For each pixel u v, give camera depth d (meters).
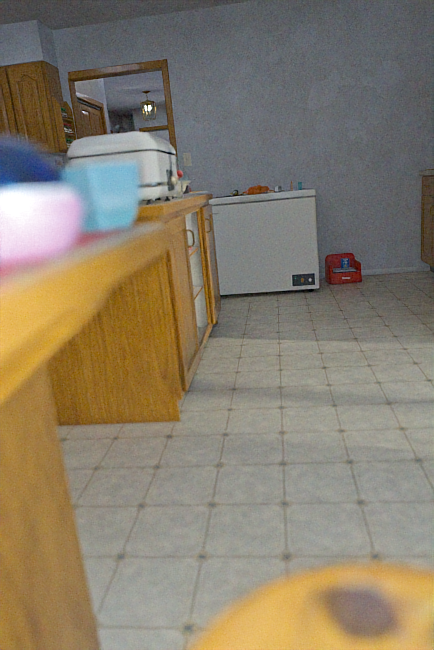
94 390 2.173
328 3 4.235
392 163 4.526
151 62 4.499
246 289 4.371
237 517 1.514
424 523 1.411
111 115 9.315
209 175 4.726
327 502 1.543
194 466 1.814
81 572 0.984
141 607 1.220
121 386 2.154
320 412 2.131
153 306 2.039
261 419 2.120
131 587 1.285
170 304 2.036
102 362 2.132
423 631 0.380
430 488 1.561
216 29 4.381
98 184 0.666
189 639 1.121
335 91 4.414
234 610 0.415
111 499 1.666
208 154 4.675
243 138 4.603
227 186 4.736
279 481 1.674
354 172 4.581
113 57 4.532
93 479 1.794
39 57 4.305
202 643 0.388
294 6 4.268
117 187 0.691
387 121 4.436
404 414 2.043
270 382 2.498
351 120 4.465
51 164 0.452
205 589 1.256
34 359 0.598
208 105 4.558
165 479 1.750
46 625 0.837
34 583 0.807
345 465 1.728
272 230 4.208
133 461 1.888
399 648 0.369
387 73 4.332
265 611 0.408
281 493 1.609
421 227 4.598
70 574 0.936
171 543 1.431
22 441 0.797
